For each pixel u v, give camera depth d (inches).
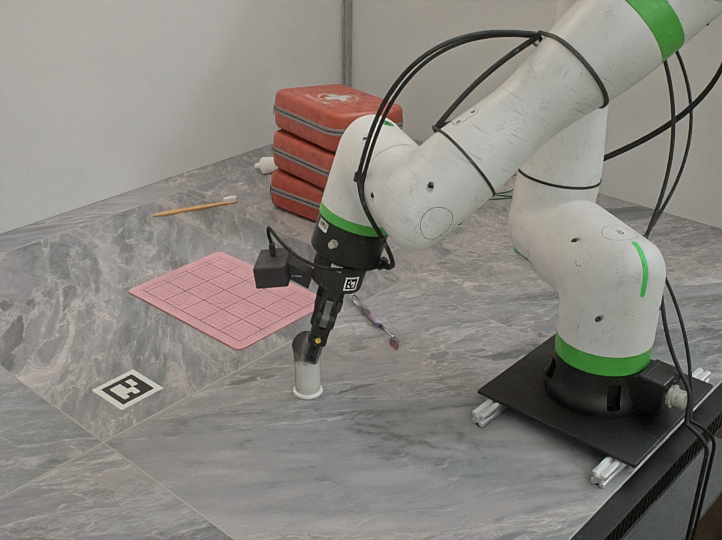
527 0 80.69
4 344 58.46
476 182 41.91
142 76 78.75
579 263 48.39
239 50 86.04
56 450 49.01
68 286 65.50
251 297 64.07
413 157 42.74
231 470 47.69
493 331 60.51
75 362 56.68
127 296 64.27
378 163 43.89
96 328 60.34
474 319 61.89
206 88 84.47
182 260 69.38
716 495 74.88
